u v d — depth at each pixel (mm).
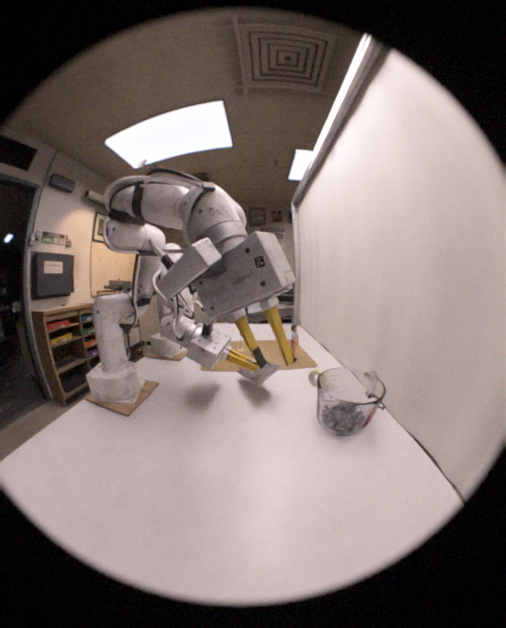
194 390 478
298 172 1795
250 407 404
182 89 608
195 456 246
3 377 736
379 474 144
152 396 426
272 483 188
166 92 602
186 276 165
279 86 606
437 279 190
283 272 196
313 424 320
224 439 296
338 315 656
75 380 1155
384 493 103
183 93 654
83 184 1238
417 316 250
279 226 2943
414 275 257
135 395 397
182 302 461
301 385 492
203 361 392
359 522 73
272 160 1685
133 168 1556
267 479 197
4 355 948
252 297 210
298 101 741
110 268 1994
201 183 193
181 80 511
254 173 2002
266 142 1360
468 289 118
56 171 794
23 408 600
